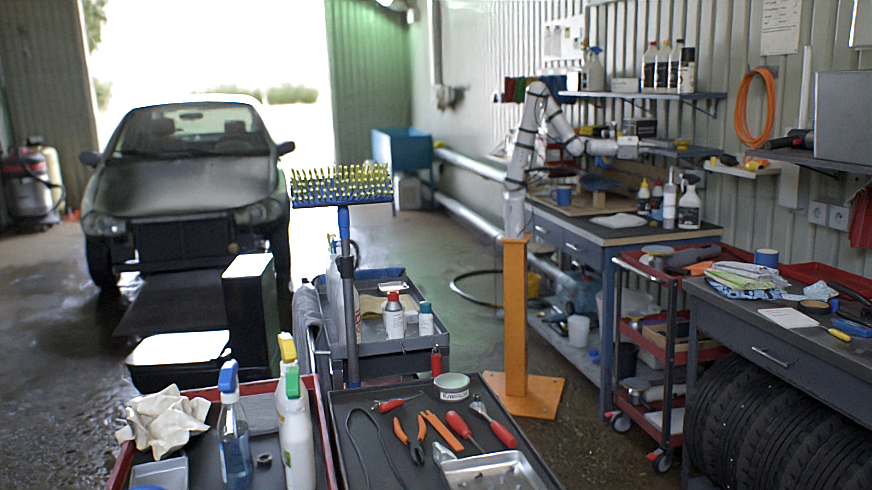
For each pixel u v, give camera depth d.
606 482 2.768
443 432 1.513
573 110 4.580
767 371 2.356
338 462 1.474
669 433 2.731
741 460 2.241
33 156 7.884
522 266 3.327
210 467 1.468
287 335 1.446
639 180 3.790
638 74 3.739
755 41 2.827
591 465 2.891
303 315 2.156
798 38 2.593
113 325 4.815
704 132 3.213
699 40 3.209
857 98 1.985
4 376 4.018
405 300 2.353
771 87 2.730
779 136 2.757
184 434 1.508
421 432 1.503
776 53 2.711
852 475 1.877
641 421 2.909
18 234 7.969
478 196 6.924
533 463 1.395
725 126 3.080
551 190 3.685
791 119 2.669
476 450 1.451
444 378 1.711
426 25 8.470
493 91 5.750
